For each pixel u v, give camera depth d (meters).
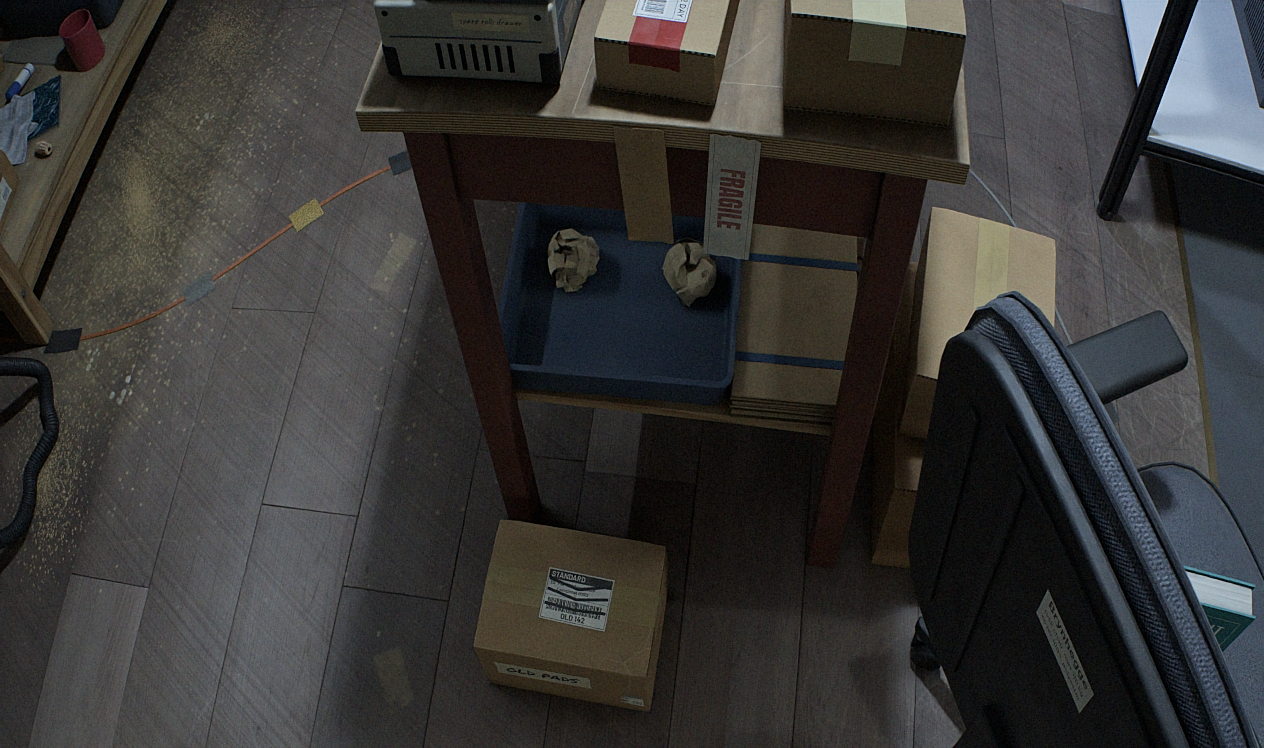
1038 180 2.029
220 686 1.663
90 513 1.787
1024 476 0.662
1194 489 1.237
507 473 1.605
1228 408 1.830
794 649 1.675
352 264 1.972
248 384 1.878
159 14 2.165
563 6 0.937
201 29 2.275
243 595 1.722
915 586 1.048
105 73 1.986
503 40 0.923
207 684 1.664
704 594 1.712
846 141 0.939
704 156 1.032
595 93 0.966
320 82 2.170
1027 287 1.476
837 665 1.664
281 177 2.067
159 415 1.860
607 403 1.507
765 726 1.631
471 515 1.769
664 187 1.017
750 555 1.735
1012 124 2.087
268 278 1.968
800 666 1.665
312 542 1.756
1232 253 1.970
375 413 1.847
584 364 1.526
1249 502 1.757
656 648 1.617
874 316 1.186
